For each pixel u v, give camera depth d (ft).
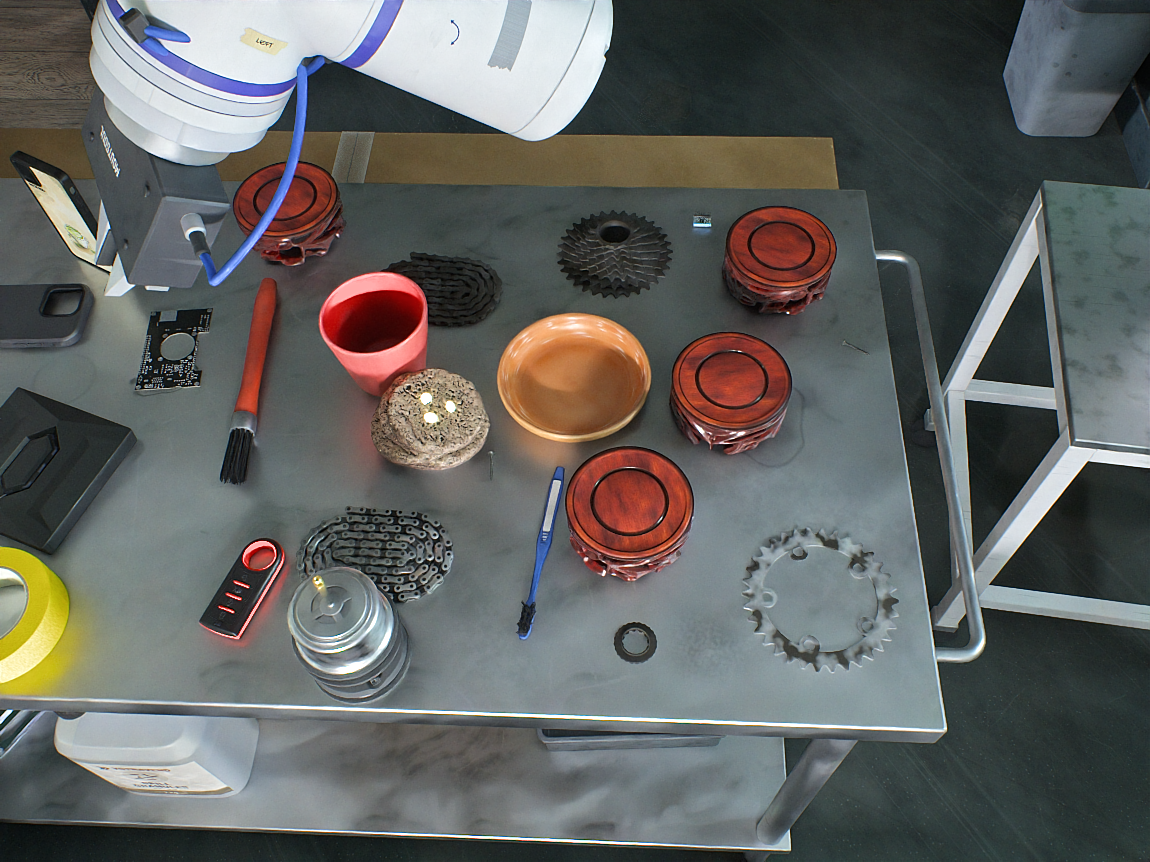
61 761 5.025
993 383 6.055
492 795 4.888
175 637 3.047
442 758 4.987
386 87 8.631
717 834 4.770
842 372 3.507
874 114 8.310
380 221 3.940
